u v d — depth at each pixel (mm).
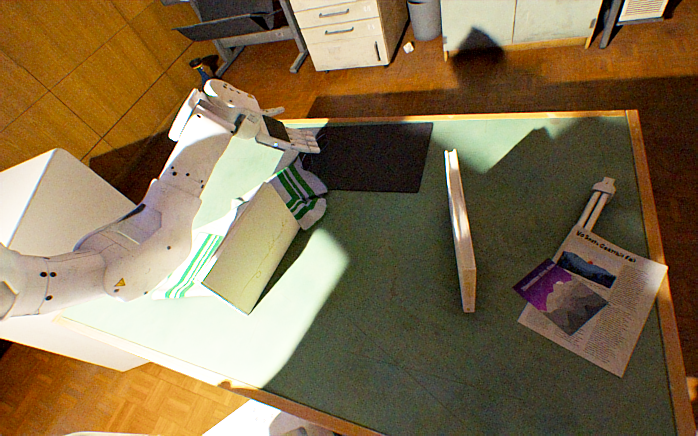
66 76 2226
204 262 840
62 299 487
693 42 1813
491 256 643
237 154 1073
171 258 599
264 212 698
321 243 775
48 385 1708
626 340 507
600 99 1767
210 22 2486
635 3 1825
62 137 2239
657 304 524
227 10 2754
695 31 1854
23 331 1166
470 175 767
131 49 2587
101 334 803
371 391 567
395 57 2556
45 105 2140
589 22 1890
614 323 524
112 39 2458
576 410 478
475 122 859
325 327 655
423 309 621
